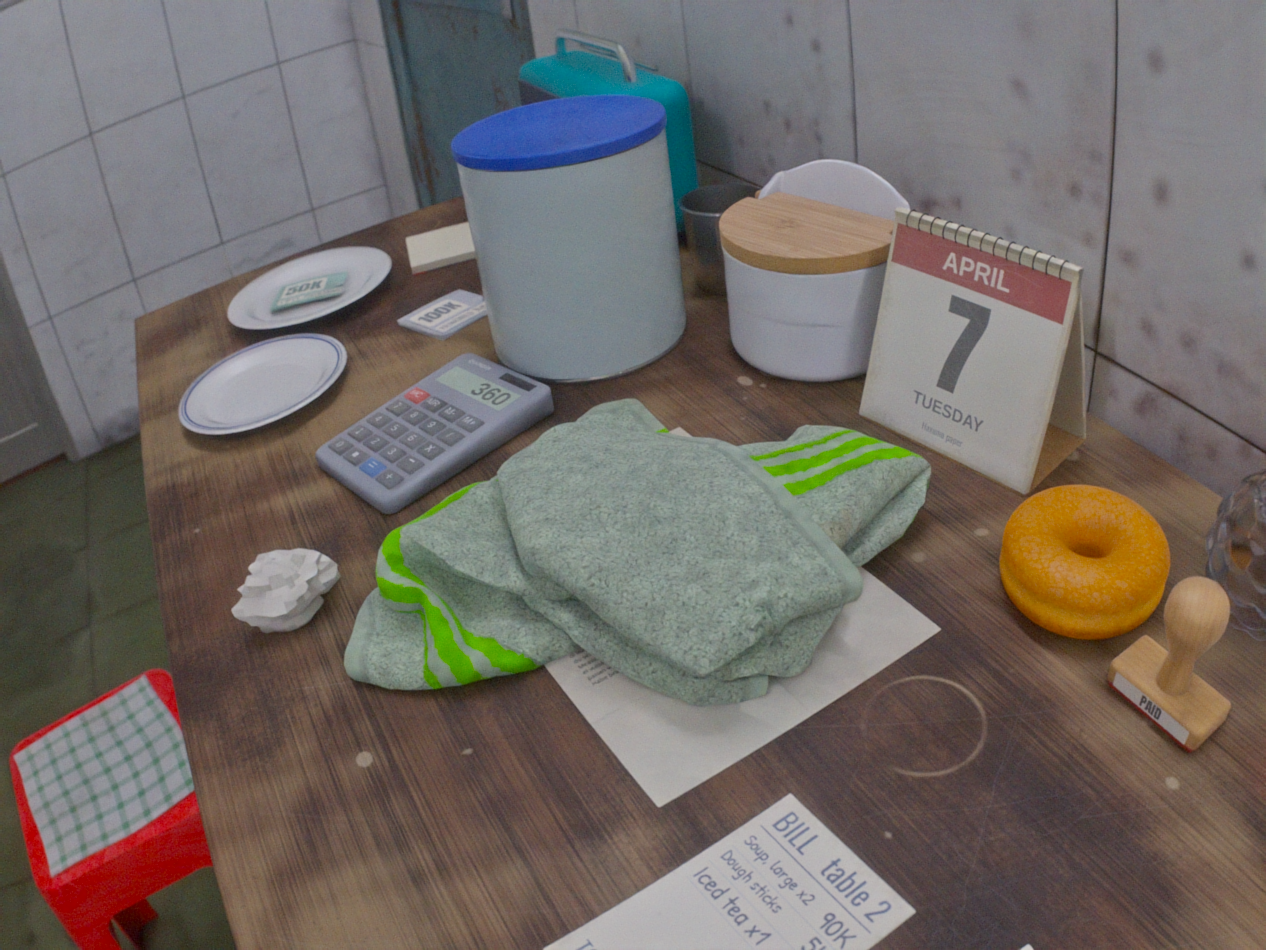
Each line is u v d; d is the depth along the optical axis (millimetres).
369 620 513
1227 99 411
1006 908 339
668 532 461
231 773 439
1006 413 538
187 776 837
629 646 457
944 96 614
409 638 495
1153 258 508
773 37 756
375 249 932
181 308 944
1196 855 336
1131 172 497
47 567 1895
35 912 1160
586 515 475
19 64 1715
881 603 488
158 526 621
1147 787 370
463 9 1431
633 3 934
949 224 541
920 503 512
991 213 623
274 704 476
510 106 1408
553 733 446
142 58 1884
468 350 764
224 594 554
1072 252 569
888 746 416
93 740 880
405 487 599
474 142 650
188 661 508
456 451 620
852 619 481
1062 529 464
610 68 866
